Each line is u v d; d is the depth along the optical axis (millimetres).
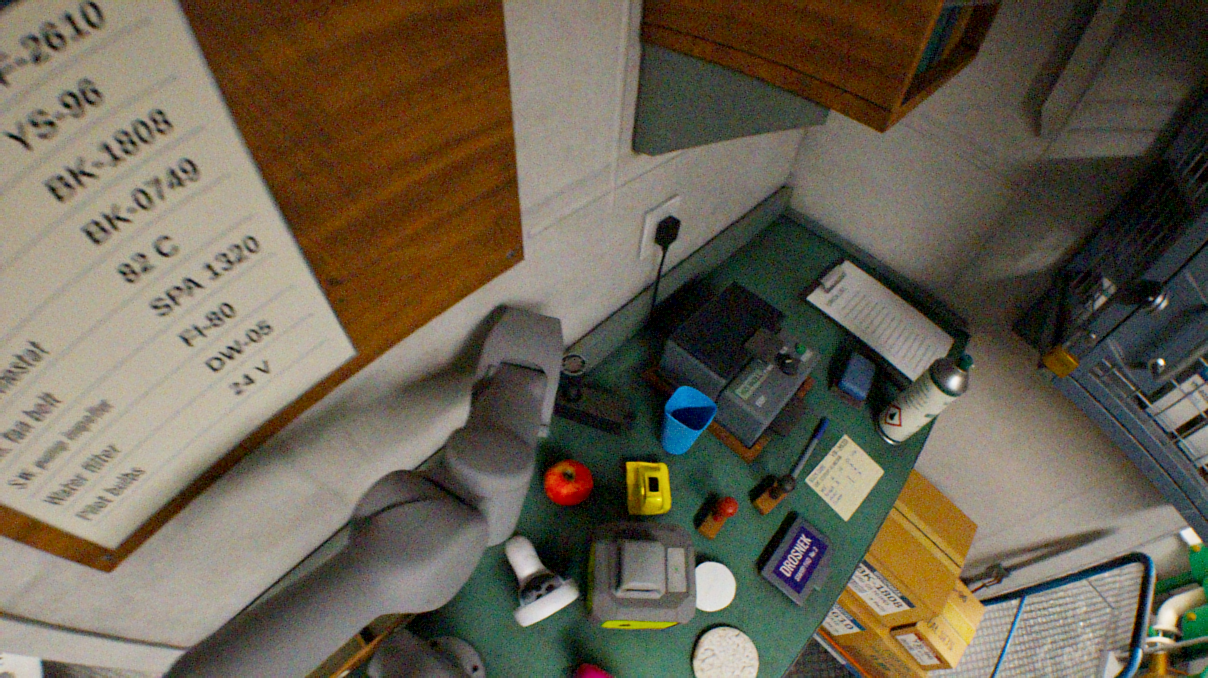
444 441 625
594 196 486
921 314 777
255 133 210
